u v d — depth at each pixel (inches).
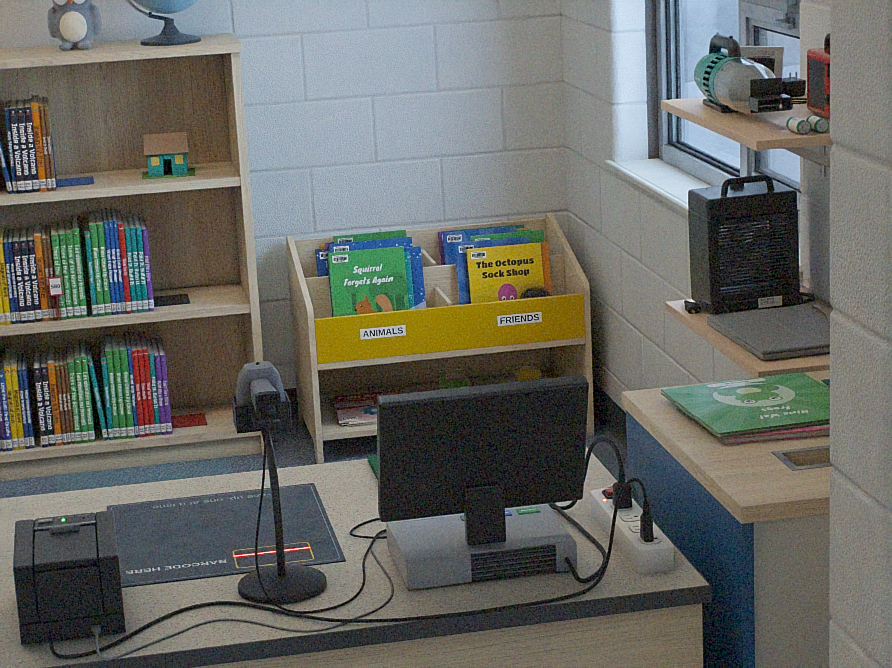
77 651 99.61
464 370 238.57
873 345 87.20
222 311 219.50
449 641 102.30
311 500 119.93
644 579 105.22
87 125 222.72
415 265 224.90
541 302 220.26
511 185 235.45
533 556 106.21
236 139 216.50
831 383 92.67
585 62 222.45
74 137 222.76
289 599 104.24
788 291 154.57
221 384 233.27
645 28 211.56
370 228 233.48
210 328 231.33
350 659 101.45
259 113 227.37
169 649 99.28
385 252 222.24
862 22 84.92
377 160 231.50
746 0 182.88
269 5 224.54
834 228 90.40
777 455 111.76
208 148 226.07
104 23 221.40
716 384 123.57
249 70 225.91
